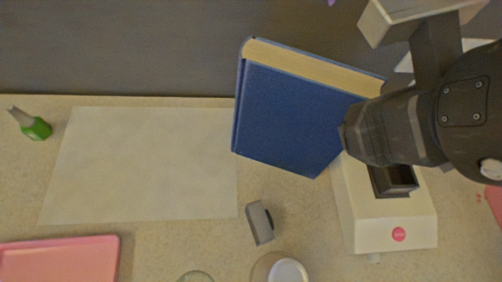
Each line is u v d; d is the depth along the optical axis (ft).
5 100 1.530
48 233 1.241
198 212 1.371
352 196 1.306
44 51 1.337
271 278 0.956
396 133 0.616
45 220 1.262
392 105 0.611
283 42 1.395
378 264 1.363
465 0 0.581
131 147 1.490
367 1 1.206
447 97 0.483
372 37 0.593
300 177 1.537
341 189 1.393
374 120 0.677
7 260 1.160
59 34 1.253
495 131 0.406
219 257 1.286
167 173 1.447
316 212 1.452
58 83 1.557
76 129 1.499
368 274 1.334
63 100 1.577
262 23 1.278
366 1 1.206
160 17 1.210
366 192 1.325
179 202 1.382
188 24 1.255
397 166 1.370
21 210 1.272
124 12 1.174
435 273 1.378
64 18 1.180
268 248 1.334
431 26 0.568
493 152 0.421
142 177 1.419
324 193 1.510
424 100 0.561
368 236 1.259
